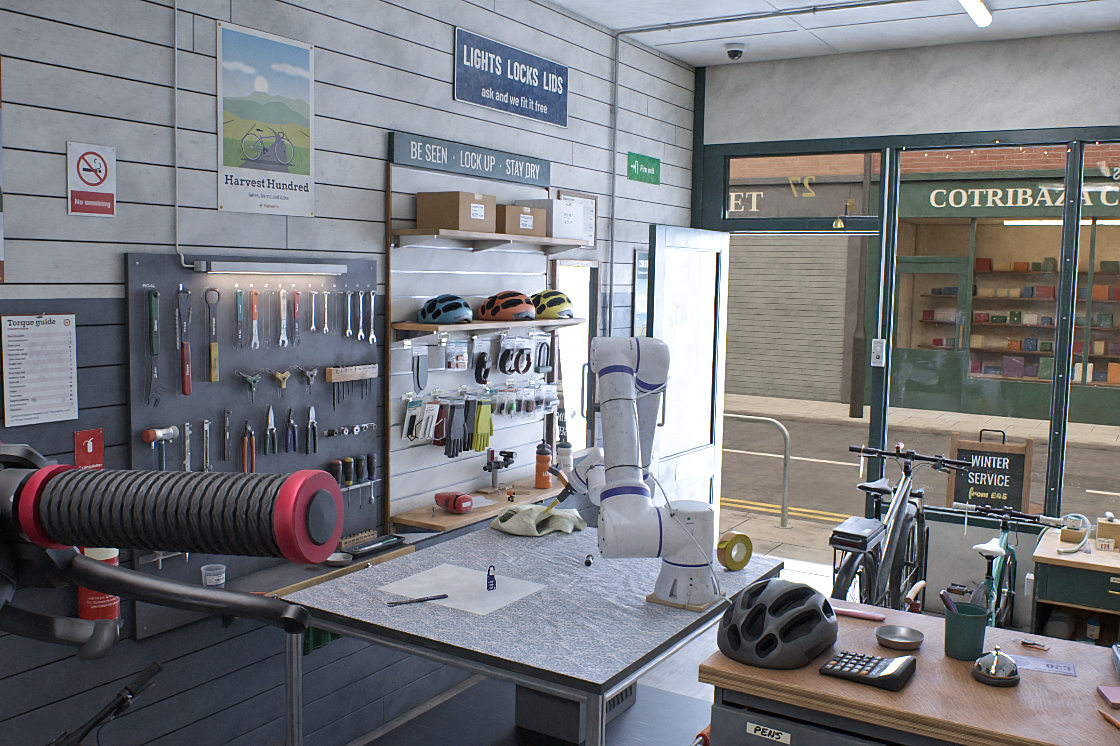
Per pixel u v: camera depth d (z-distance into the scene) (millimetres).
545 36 4708
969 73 5311
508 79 4461
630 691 3717
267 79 3311
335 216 3625
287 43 3372
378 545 3699
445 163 4092
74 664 2850
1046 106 5127
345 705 3840
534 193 4685
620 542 3018
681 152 6047
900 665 1849
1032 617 4741
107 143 2833
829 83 5709
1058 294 5197
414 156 3926
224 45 3152
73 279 2774
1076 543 4931
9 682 2685
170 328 3036
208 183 3142
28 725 2738
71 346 2772
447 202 3871
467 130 4251
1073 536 4943
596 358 3303
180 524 370
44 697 2776
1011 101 5213
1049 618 4898
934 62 5401
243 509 360
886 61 5534
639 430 3514
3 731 2677
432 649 2756
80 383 2814
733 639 1960
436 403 3936
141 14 2895
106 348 2876
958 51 5332
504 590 3187
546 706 3471
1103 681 1864
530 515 3848
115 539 384
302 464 3542
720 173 6106
